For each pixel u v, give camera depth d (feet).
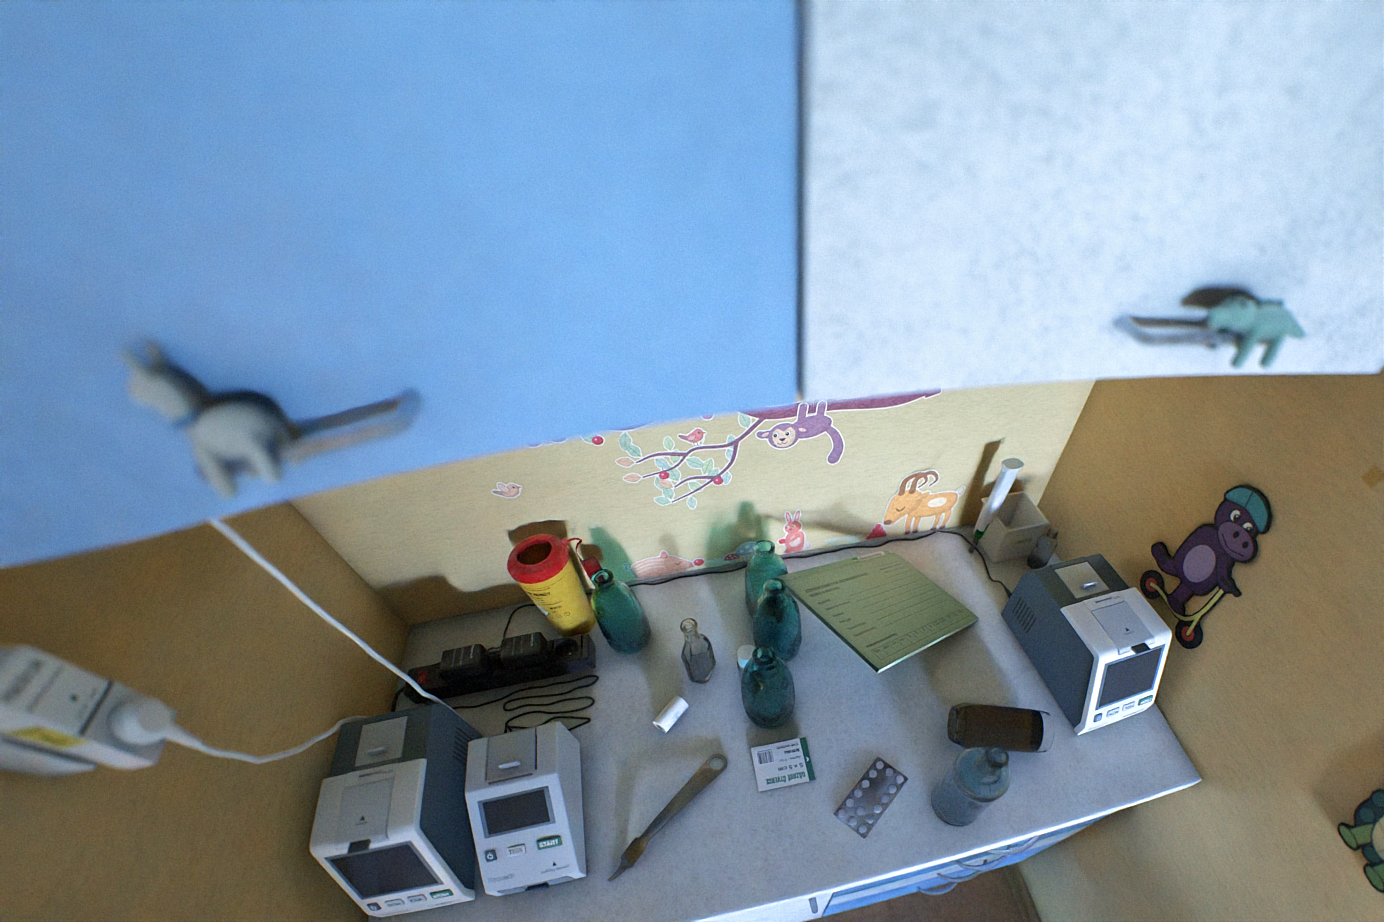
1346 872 1.811
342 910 2.039
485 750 2.219
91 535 0.865
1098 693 2.439
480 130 0.594
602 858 2.296
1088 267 0.957
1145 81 0.690
